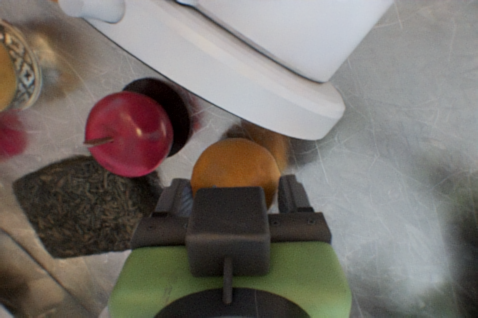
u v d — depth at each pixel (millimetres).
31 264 373
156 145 227
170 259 130
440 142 230
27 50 273
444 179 239
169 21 81
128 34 83
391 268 276
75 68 275
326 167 256
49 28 266
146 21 81
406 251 267
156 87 260
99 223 302
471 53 206
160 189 300
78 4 68
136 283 119
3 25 269
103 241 310
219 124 263
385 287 284
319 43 110
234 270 118
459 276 264
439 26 204
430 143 232
